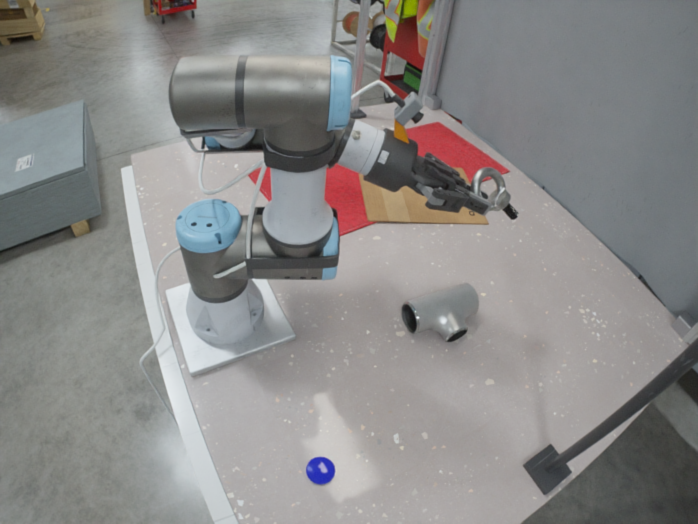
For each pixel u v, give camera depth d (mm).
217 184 939
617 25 708
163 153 1016
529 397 632
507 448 570
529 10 896
